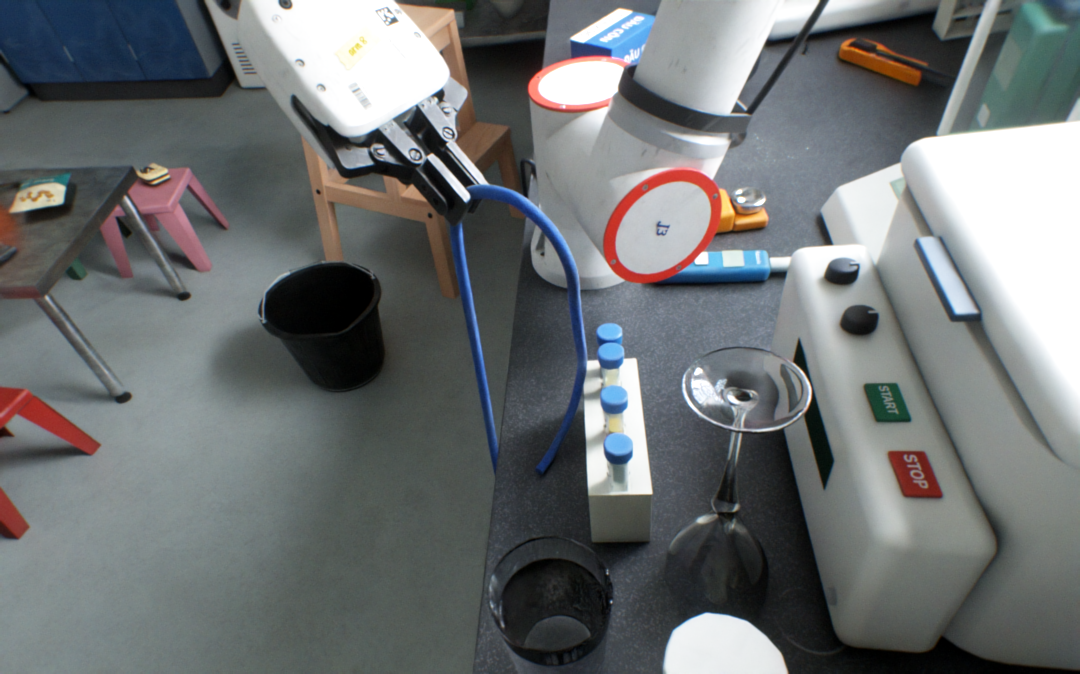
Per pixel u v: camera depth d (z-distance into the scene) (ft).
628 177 2.095
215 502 6.112
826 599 1.726
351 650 5.047
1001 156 1.710
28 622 5.554
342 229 8.905
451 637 5.016
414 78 1.553
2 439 6.940
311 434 6.528
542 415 2.384
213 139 10.945
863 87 3.630
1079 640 1.565
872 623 1.618
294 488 6.111
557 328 2.685
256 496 6.102
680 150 2.033
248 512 5.994
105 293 8.436
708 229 2.237
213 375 7.251
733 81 1.987
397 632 5.092
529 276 2.932
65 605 5.611
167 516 6.072
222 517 5.992
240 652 5.151
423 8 7.260
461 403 6.580
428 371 6.937
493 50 12.161
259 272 8.437
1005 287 1.423
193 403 6.996
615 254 2.190
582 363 1.984
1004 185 1.635
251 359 7.361
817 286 1.931
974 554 1.398
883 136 3.307
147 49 11.429
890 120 3.389
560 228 2.727
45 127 11.668
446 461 6.115
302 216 9.211
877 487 1.488
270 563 5.622
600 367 2.217
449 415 6.491
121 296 8.366
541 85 2.519
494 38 10.417
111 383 6.935
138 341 7.759
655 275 2.298
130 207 7.387
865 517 1.481
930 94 3.492
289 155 10.386
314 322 7.103
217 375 7.244
